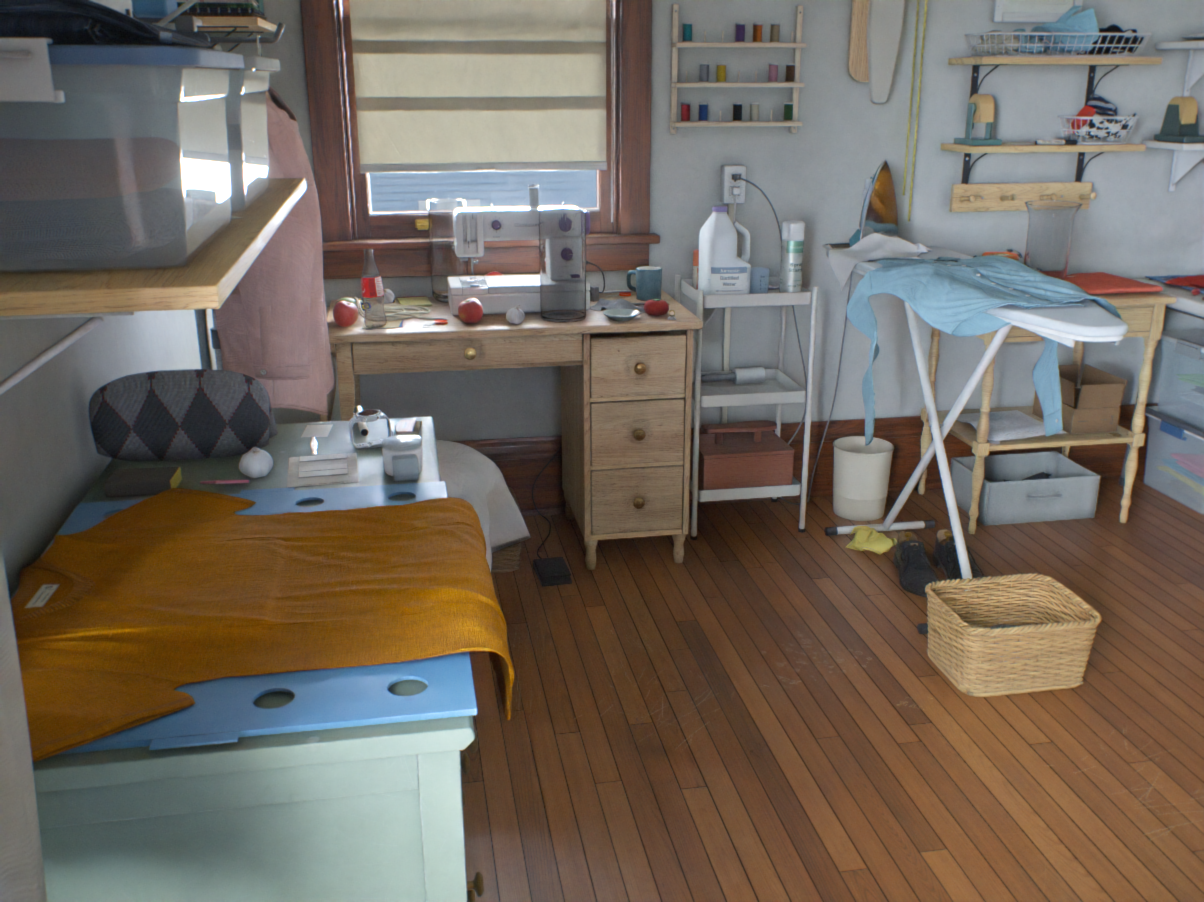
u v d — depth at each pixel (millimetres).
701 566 3452
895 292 2902
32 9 952
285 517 1621
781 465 3661
